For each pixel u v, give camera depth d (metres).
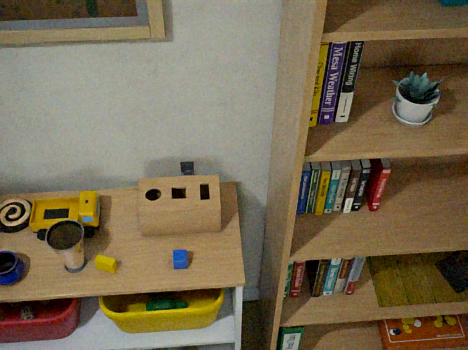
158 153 1.580
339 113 1.208
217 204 1.456
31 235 1.514
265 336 2.008
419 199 1.569
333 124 1.225
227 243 1.510
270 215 1.645
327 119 1.212
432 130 1.219
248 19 1.272
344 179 1.435
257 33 1.303
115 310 1.750
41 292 1.408
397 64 1.356
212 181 1.504
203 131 1.530
